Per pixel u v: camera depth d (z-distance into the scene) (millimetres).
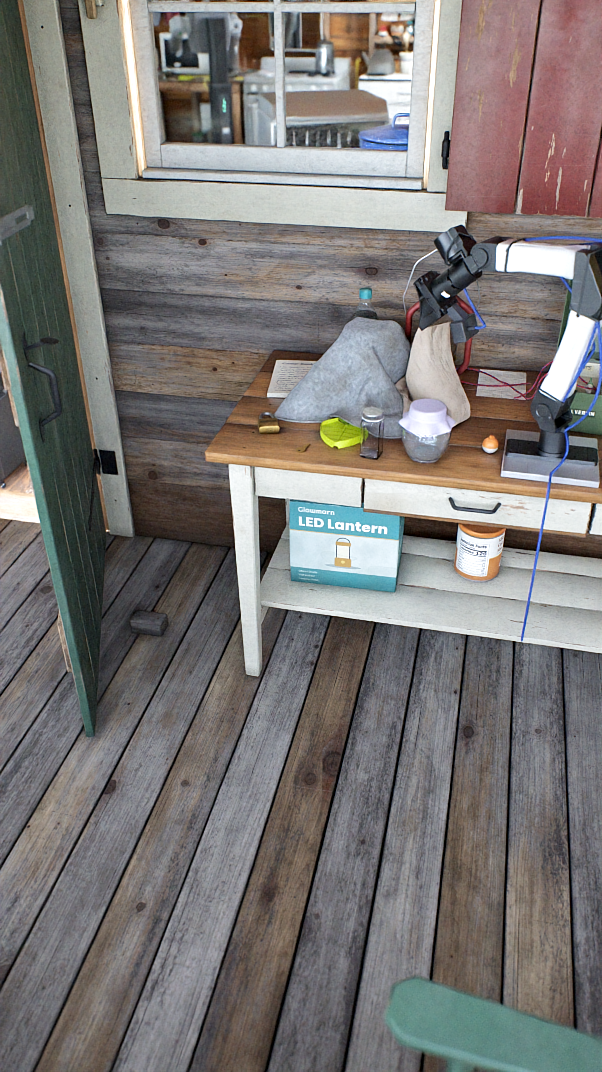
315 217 2235
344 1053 1574
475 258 1788
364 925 1782
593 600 2351
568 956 1723
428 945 1745
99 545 2724
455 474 1870
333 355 2073
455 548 2563
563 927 1774
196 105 7648
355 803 2040
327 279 2345
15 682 2392
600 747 2179
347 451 1962
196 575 2802
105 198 2334
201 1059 1567
